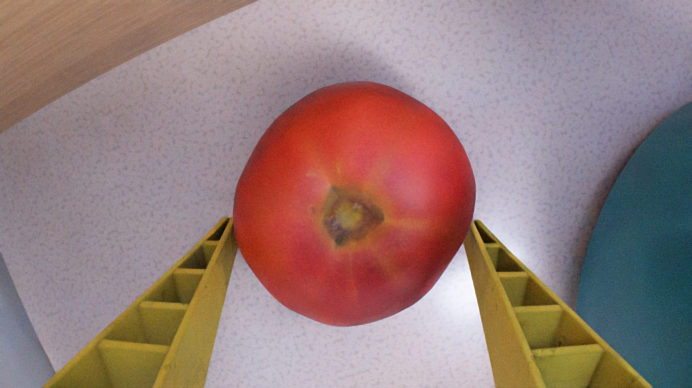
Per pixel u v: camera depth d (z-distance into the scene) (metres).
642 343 0.118
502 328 0.107
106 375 0.095
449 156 0.120
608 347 0.092
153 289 0.111
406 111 0.121
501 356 0.107
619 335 0.131
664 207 0.124
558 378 0.095
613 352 0.090
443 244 0.122
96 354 0.092
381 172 0.115
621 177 0.153
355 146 0.116
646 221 0.130
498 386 0.107
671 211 0.120
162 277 0.116
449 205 0.120
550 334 0.109
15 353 0.191
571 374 0.095
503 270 0.131
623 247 0.137
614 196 0.153
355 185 0.117
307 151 0.120
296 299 0.125
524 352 0.093
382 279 0.120
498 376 0.108
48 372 0.208
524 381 0.090
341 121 0.118
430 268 0.124
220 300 0.127
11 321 0.196
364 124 0.117
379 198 0.117
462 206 0.123
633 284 0.127
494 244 0.133
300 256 0.119
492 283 0.117
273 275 0.123
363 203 0.120
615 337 0.133
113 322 0.098
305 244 0.119
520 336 0.097
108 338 0.095
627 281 0.131
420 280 0.124
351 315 0.126
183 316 0.106
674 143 0.136
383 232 0.119
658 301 0.114
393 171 0.115
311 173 0.119
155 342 0.110
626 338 0.126
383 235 0.119
